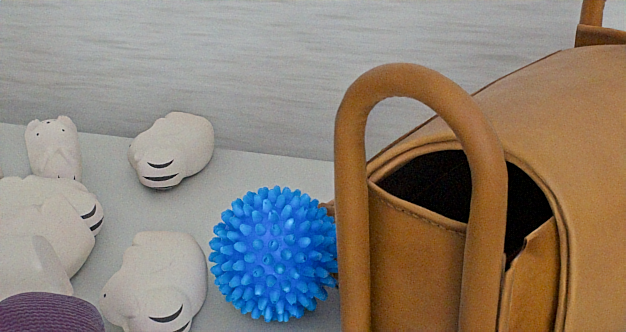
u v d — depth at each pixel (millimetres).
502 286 249
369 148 559
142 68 593
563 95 285
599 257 253
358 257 281
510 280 241
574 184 250
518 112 277
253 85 567
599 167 258
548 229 251
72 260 412
